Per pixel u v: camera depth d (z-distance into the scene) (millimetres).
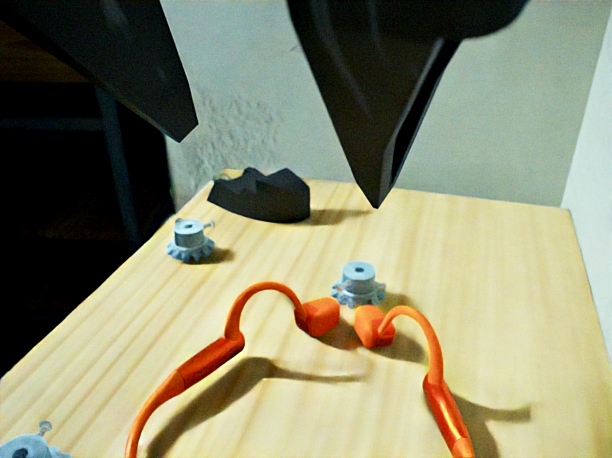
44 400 255
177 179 561
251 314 312
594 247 342
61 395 257
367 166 115
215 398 257
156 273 347
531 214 419
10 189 1342
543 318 309
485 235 391
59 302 1304
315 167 511
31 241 1550
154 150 2550
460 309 316
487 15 60
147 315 310
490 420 246
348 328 301
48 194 1318
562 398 257
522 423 245
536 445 234
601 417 247
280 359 280
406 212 421
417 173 487
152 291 330
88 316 309
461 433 222
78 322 304
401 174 492
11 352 1425
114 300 322
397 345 290
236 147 523
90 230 1166
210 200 432
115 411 249
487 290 333
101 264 1448
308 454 230
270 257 364
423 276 346
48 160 1504
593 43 398
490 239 386
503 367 275
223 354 263
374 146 103
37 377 267
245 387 263
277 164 521
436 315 312
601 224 334
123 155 1055
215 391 261
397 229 398
